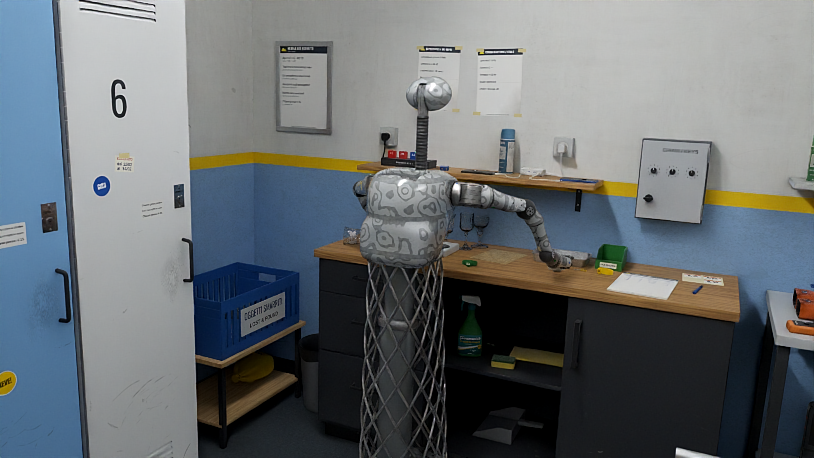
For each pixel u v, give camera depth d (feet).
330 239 11.716
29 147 5.917
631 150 9.351
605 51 9.279
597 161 9.571
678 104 8.999
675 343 7.819
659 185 8.990
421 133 7.645
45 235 6.159
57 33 6.060
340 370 9.923
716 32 8.667
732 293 8.196
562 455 8.651
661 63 9.003
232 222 11.806
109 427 7.105
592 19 9.281
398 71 10.642
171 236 7.600
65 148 6.265
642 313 7.922
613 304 8.049
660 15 8.911
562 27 9.468
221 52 11.052
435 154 10.610
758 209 8.802
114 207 6.831
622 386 8.168
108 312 6.916
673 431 7.998
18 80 5.754
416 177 7.501
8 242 5.841
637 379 8.077
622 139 9.377
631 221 9.510
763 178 8.717
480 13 9.930
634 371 8.076
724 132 8.820
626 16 9.090
